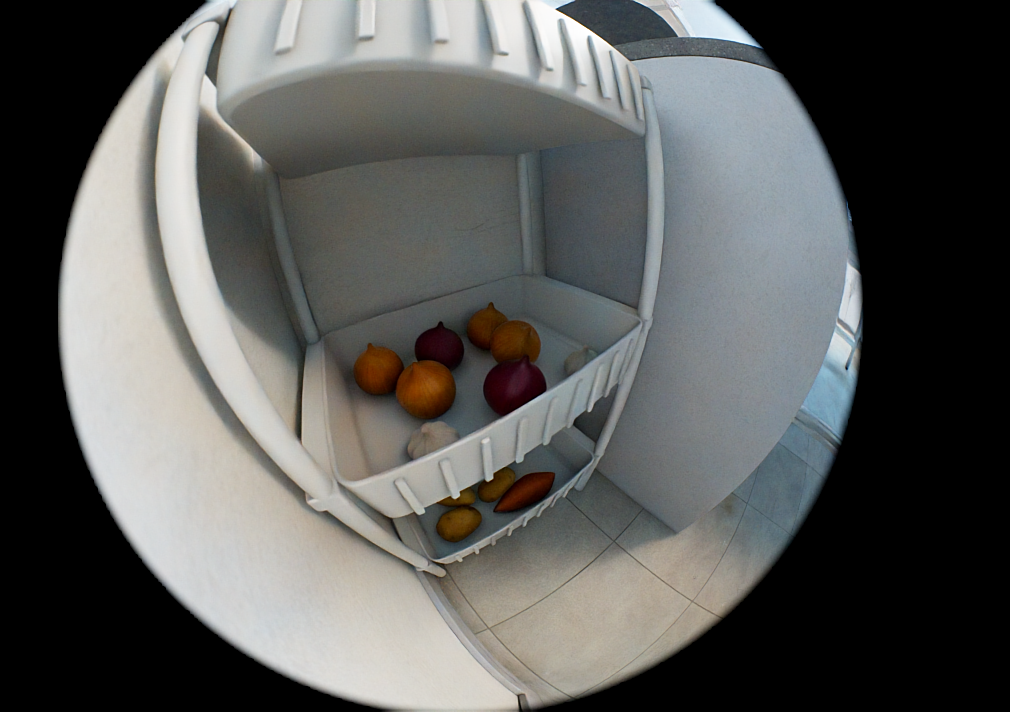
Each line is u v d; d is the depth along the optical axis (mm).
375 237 359
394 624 95
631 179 284
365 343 371
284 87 57
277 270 302
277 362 227
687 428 283
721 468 203
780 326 122
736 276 182
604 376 249
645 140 184
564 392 207
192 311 60
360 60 63
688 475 270
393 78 83
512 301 484
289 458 102
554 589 264
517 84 102
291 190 273
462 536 340
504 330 333
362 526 149
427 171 359
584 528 385
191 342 84
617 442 446
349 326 352
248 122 69
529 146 289
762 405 147
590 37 91
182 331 77
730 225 170
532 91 110
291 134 111
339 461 157
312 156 177
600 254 390
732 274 187
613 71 117
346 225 332
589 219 385
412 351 413
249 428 86
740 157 116
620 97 132
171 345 64
